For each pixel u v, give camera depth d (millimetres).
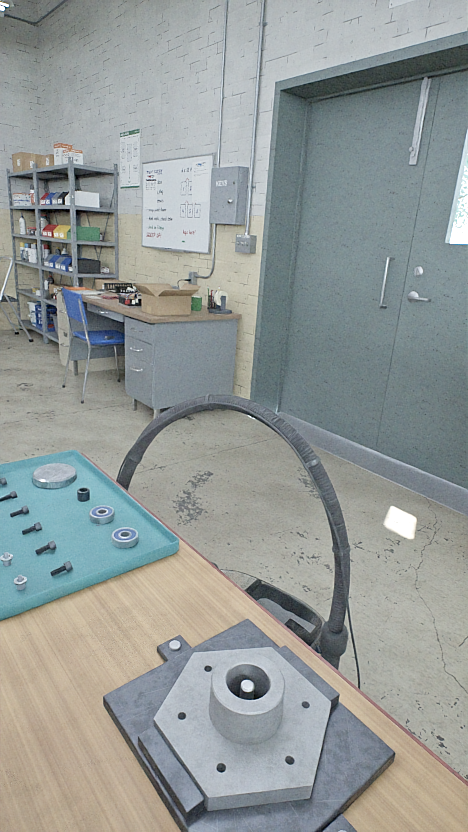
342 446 3297
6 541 559
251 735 329
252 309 3530
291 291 3563
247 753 327
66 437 3140
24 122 5670
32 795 314
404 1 2350
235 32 3224
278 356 3701
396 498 2662
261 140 3201
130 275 4800
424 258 2769
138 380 3459
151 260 4462
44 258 5797
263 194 3265
